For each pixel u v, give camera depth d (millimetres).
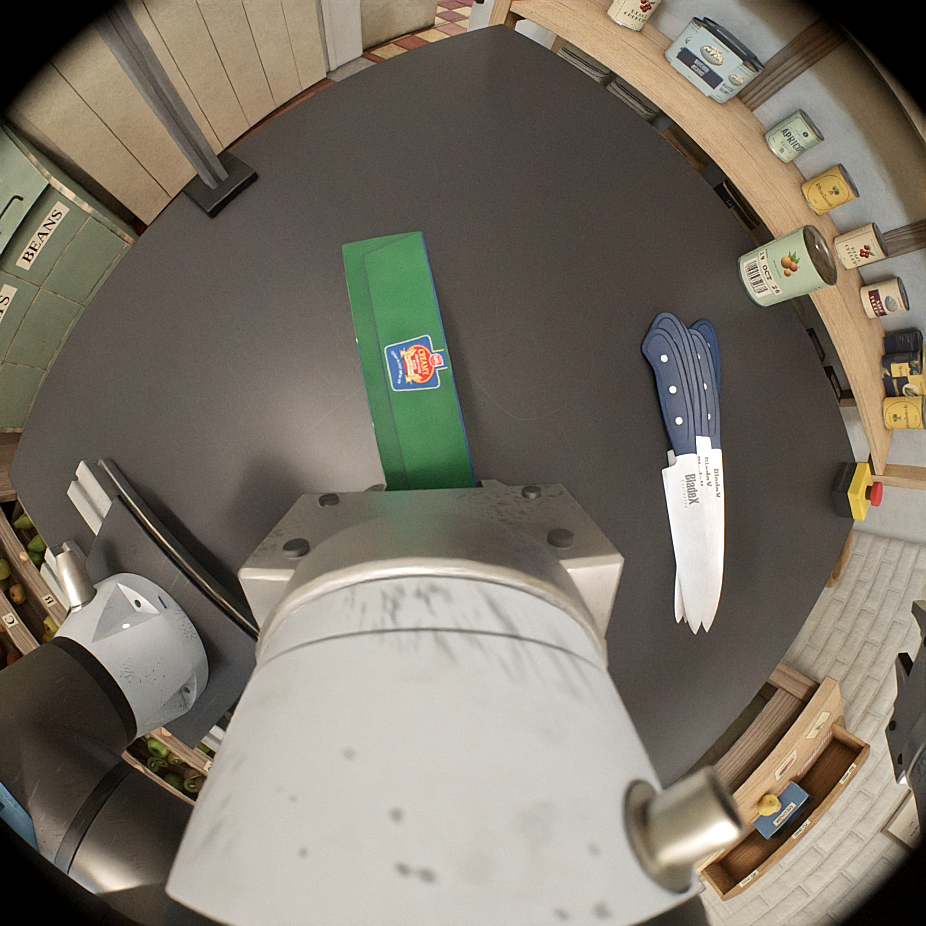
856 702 548
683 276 299
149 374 227
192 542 246
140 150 549
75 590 143
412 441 143
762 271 277
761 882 346
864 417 426
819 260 214
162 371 229
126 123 418
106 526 189
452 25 924
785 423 341
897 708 68
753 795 418
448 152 251
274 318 244
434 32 921
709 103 305
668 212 291
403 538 51
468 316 269
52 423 206
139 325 220
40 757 50
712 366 281
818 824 365
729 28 183
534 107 257
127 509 194
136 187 656
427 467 144
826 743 488
